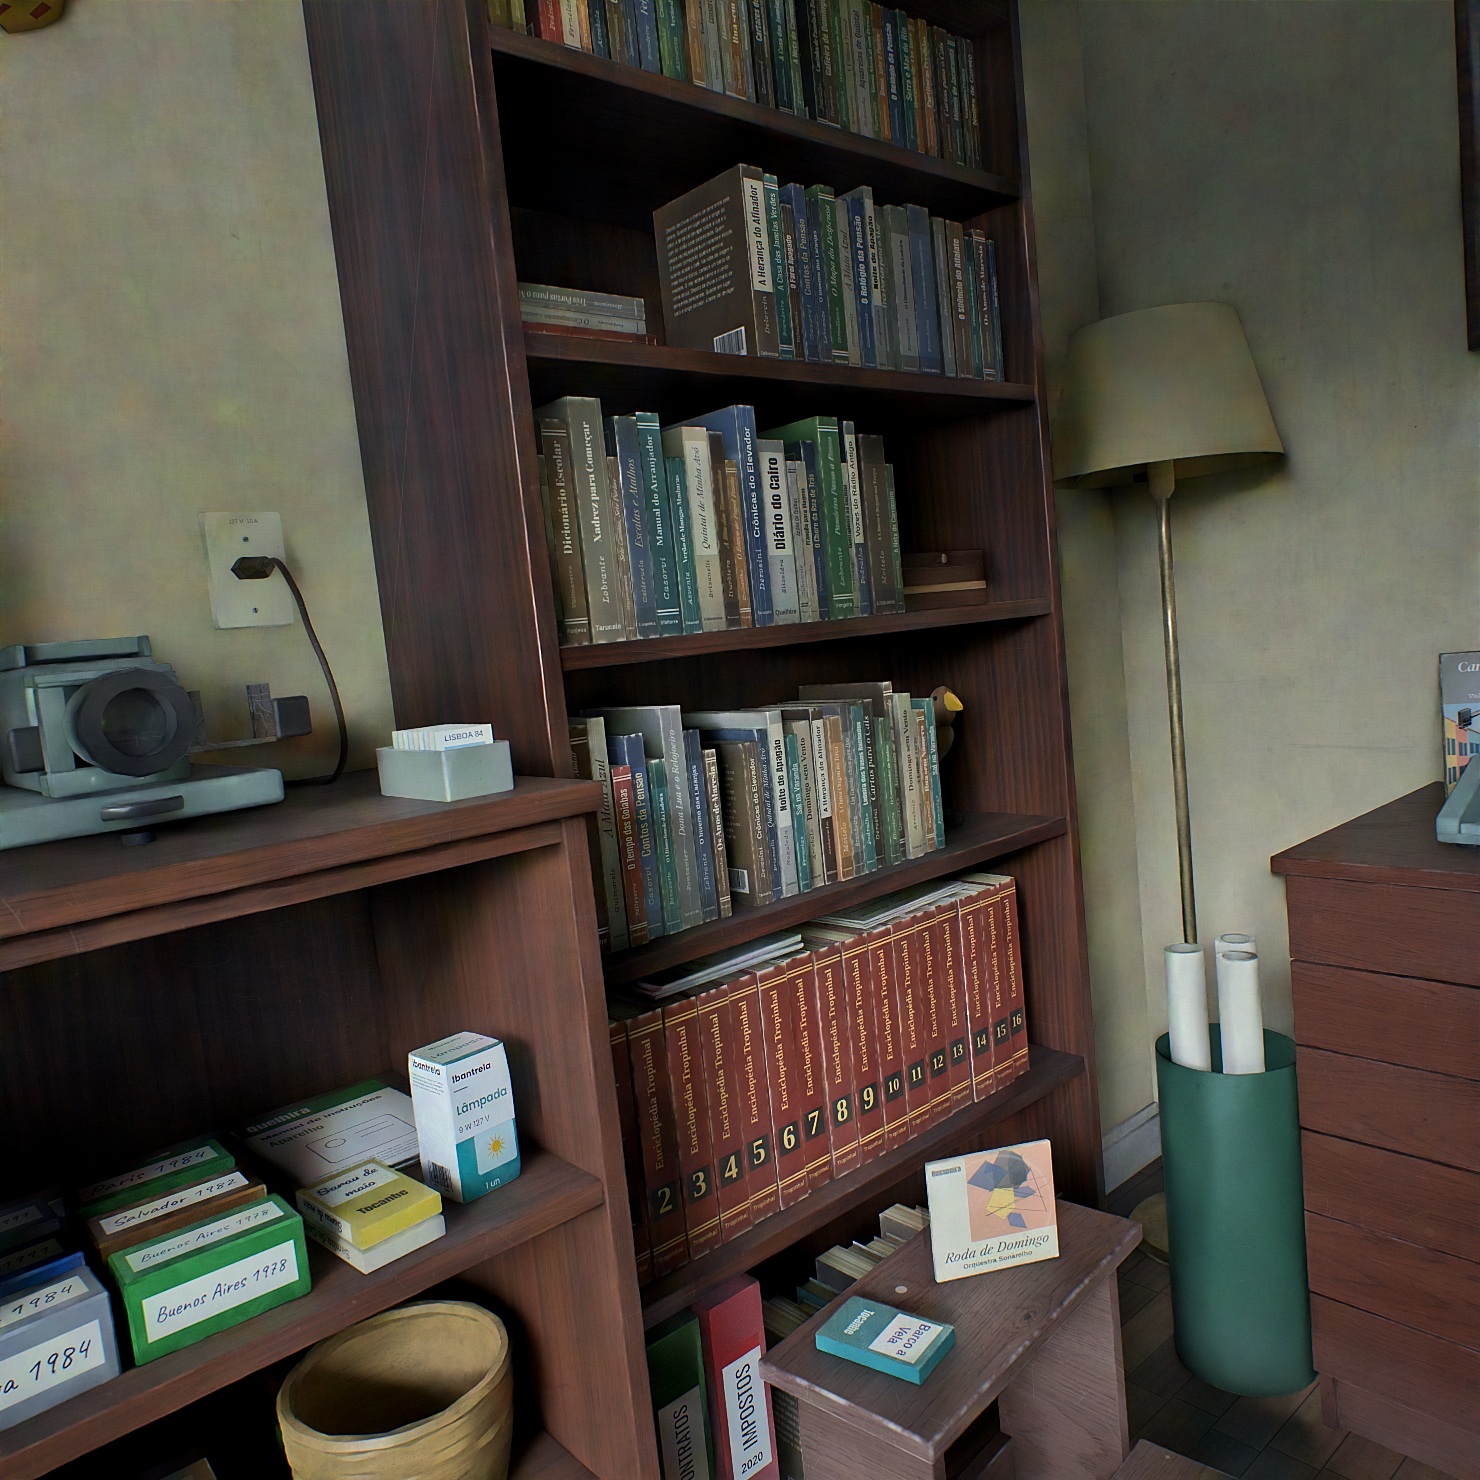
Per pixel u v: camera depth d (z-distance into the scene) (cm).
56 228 106.9
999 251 153.3
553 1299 105.1
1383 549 190.6
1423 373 182.8
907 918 140.3
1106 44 214.2
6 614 104.4
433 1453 93.2
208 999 113.6
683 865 118.1
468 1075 93.5
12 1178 102.8
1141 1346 177.7
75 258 107.9
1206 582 214.0
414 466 115.3
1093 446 182.2
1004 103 149.8
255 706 92.6
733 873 127.1
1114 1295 120.5
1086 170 219.4
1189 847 198.5
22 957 68.3
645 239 148.2
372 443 121.6
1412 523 186.9
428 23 101.9
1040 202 209.6
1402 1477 147.2
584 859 93.8
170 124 113.3
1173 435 175.6
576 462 108.9
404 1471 92.4
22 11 103.0
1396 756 193.5
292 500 121.3
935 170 138.6
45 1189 104.2
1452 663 169.1
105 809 79.5
